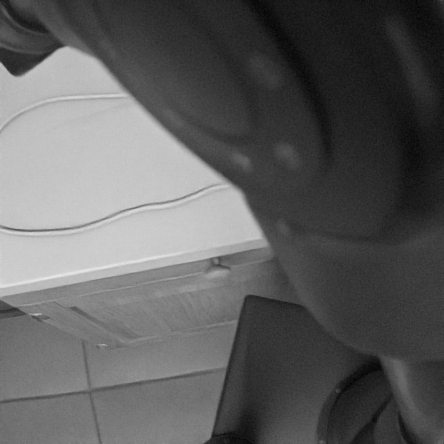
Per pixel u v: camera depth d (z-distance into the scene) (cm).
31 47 28.3
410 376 22.9
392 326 15.1
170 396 142.3
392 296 13.7
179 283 83.7
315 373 65.1
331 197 9.9
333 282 14.3
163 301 94.0
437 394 23.8
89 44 13.2
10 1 24.9
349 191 9.2
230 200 61.8
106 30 11.0
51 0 15.6
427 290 13.2
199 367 144.4
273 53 7.2
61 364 145.5
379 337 16.0
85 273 60.6
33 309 82.8
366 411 54.3
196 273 80.4
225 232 60.8
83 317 95.1
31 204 62.5
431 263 12.3
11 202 62.7
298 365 65.5
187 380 143.4
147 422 140.4
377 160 7.7
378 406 53.7
